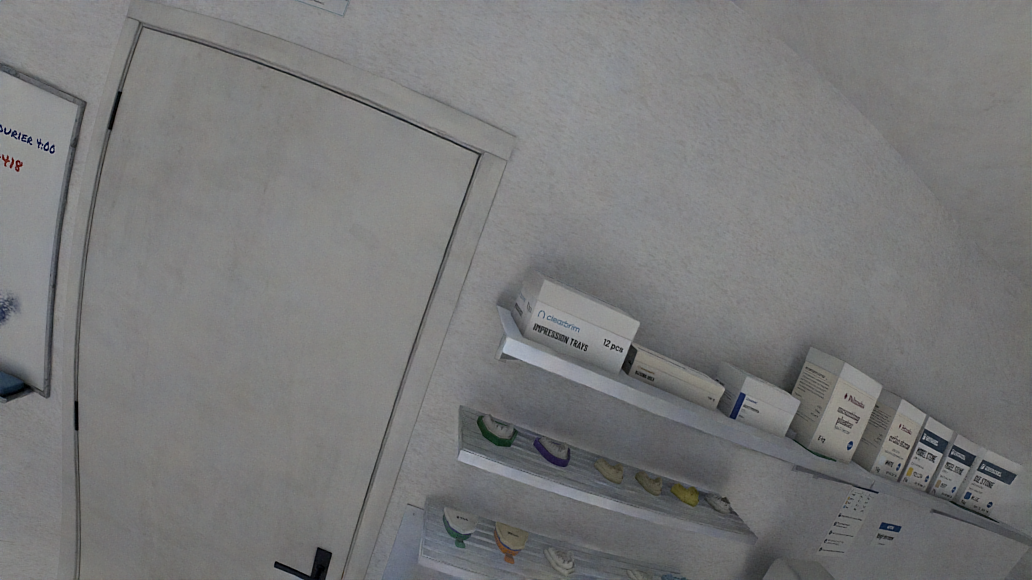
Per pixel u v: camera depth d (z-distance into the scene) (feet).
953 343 3.785
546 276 2.753
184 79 2.693
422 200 3.023
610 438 3.448
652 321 3.316
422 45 2.840
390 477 3.287
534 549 3.269
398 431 3.232
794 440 3.089
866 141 3.247
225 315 3.018
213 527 3.295
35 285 2.725
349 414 3.228
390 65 2.843
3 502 3.060
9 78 2.442
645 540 3.663
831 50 2.734
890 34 2.136
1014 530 3.438
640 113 3.048
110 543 3.245
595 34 2.927
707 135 3.117
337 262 3.038
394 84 2.826
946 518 4.340
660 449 3.512
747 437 2.644
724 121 3.110
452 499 3.414
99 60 2.538
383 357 3.180
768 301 3.388
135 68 2.611
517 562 3.043
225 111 2.778
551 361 2.426
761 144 3.165
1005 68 1.900
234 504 3.273
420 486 3.371
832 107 3.166
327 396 3.190
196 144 2.791
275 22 2.703
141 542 3.269
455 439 3.329
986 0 1.665
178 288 2.946
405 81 2.872
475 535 3.155
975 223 3.310
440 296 3.098
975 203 3.047
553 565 3.135
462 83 2.909
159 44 2.609
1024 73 1.892
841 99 3.162
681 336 3.360
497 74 2.920
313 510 3.338
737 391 2.866
